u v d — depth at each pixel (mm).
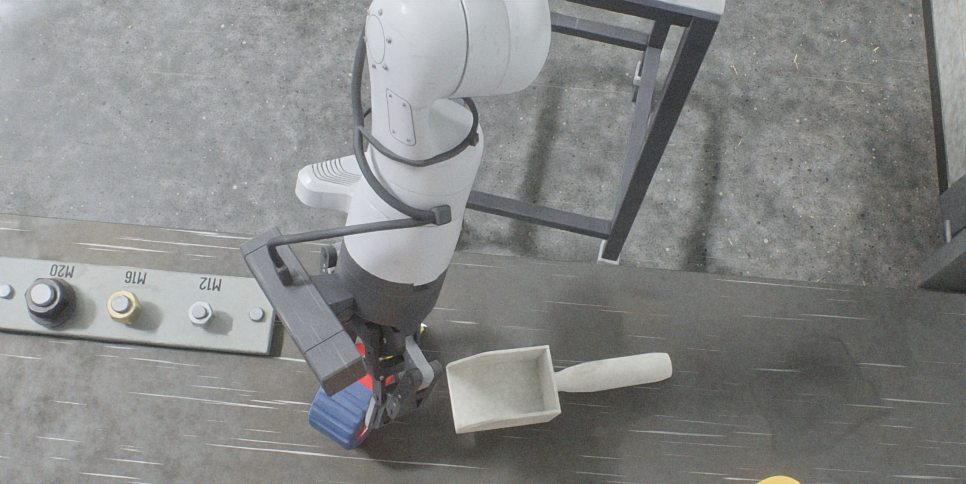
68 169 1930
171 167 1938
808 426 851
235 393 845
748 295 888
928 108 2034
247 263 699
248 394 845
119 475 819
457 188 623
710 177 1966
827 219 1944
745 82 2039
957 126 1910
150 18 2047
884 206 1957
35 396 838
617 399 854
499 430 842
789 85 2040
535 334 870
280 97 1995
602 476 832
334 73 2016
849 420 853
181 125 1968
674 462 837
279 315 675
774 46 2070
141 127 1964
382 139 603
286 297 670
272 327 857
